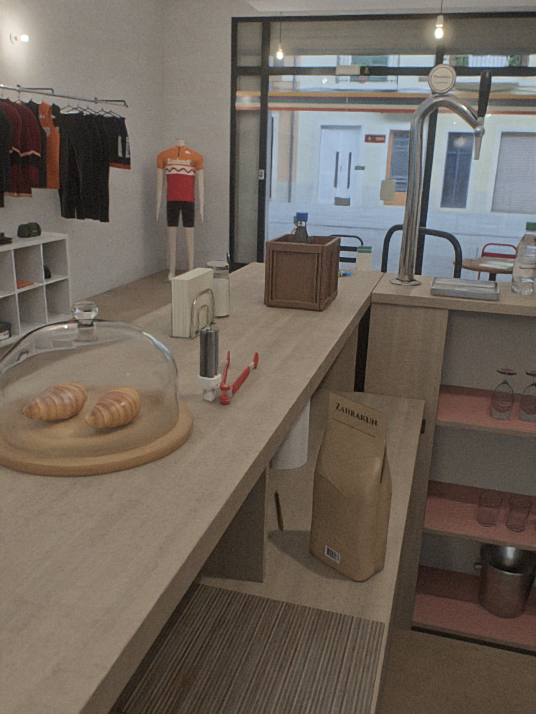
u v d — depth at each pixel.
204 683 0.895
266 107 7.813
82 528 0.686
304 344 1.370
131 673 0.545
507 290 2.009
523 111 7.109
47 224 6.089
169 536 0.677
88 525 0.691
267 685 0.896
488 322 2.187
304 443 1.522
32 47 5.599
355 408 1.090
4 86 4.829
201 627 1.000
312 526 1.178
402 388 1.984
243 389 1.100
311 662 0.939
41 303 5.543
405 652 2.129
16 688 0.482
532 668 2.081
